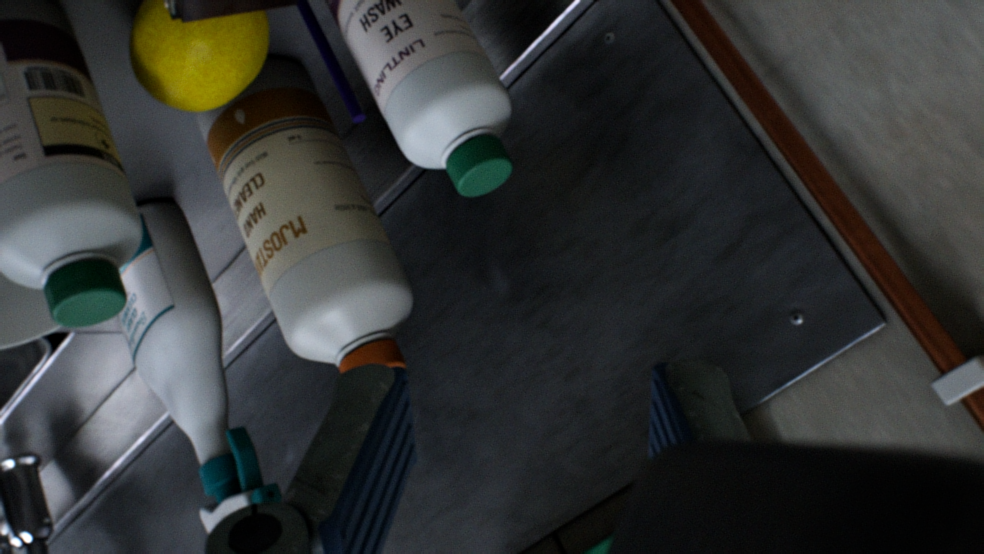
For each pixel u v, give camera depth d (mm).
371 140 729
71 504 981
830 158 526
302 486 142
